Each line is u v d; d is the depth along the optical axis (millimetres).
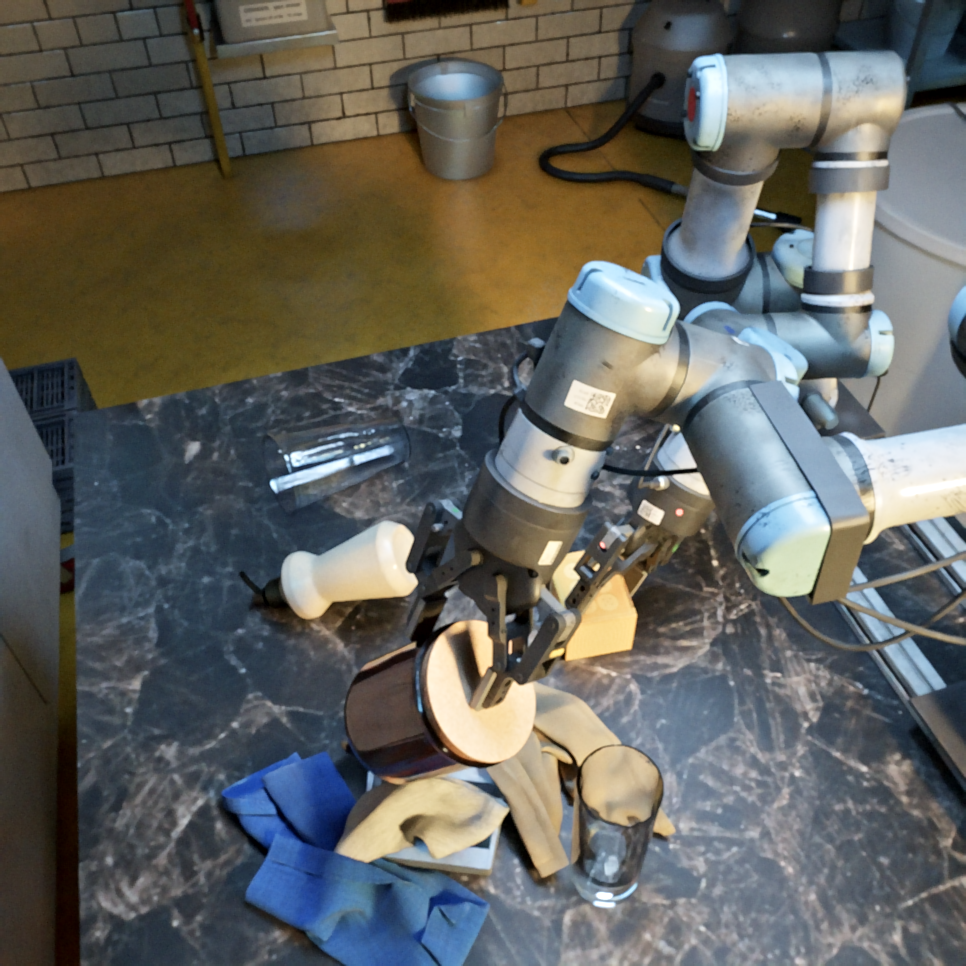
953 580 976
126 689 913
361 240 3030
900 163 1799
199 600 986
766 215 3050
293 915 749
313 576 927
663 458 841
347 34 3240
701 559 1015
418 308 2772
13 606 1555
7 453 1714
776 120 789
